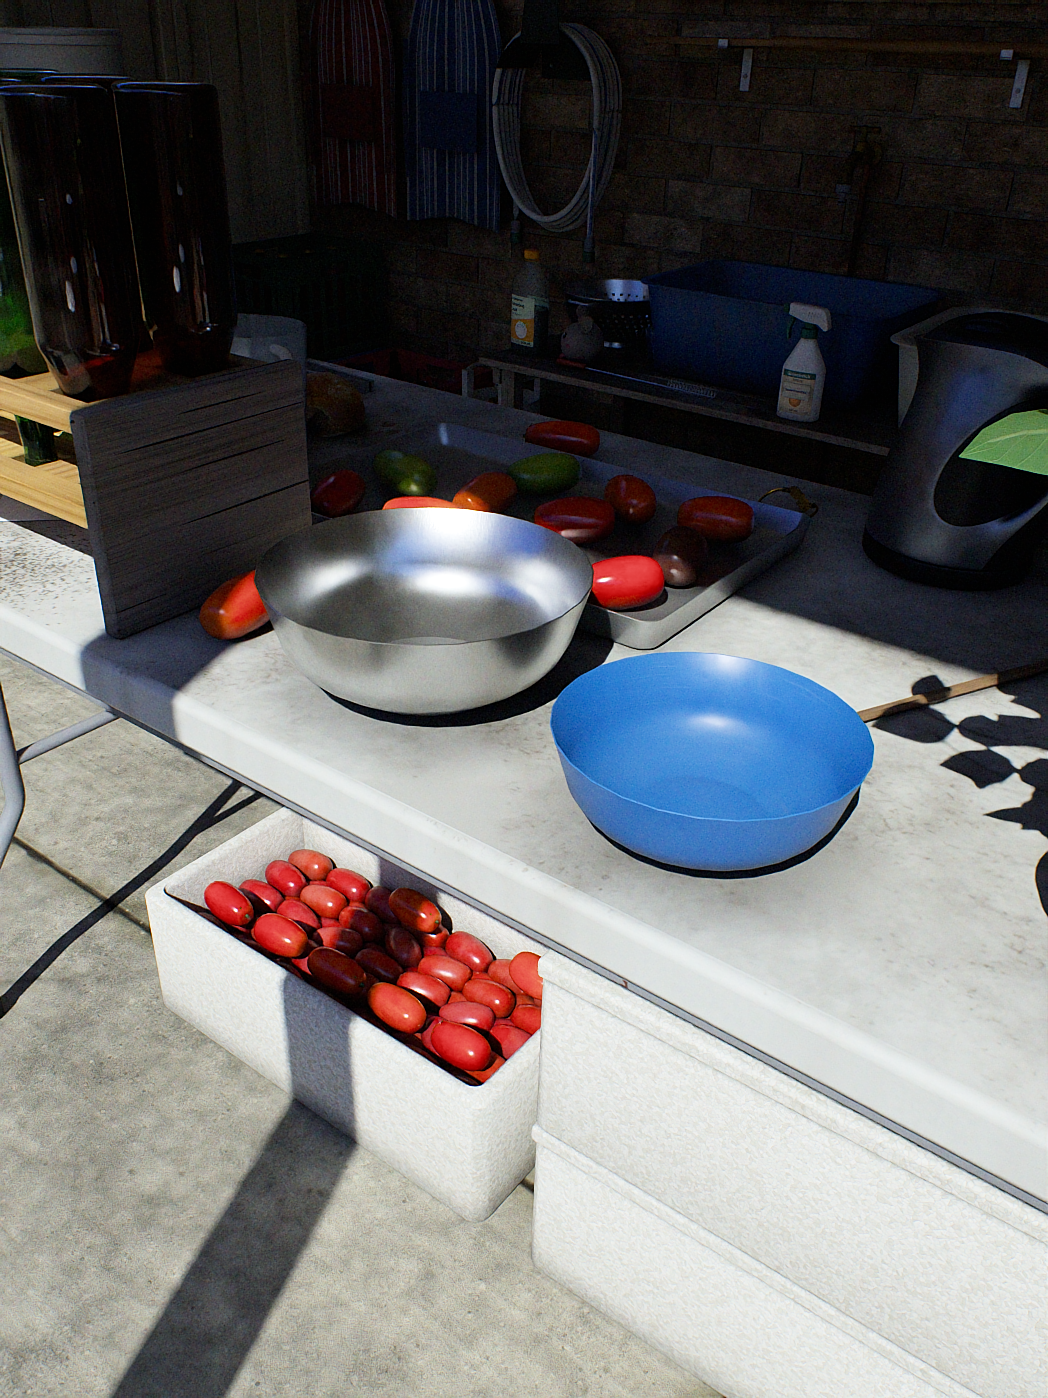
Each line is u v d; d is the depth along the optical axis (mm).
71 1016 1595
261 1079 1509
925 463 1011
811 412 2354
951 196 2533
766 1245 1042
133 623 922
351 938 1530
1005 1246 879
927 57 2457
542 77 3009
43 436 1035
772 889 674
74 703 2311
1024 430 459
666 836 632
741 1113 993
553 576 898
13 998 1621
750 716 774
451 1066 1372
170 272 2970
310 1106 1460
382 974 1487
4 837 1501
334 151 3447
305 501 1028
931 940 640
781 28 2614
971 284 2579
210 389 908
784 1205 1007
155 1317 1231
